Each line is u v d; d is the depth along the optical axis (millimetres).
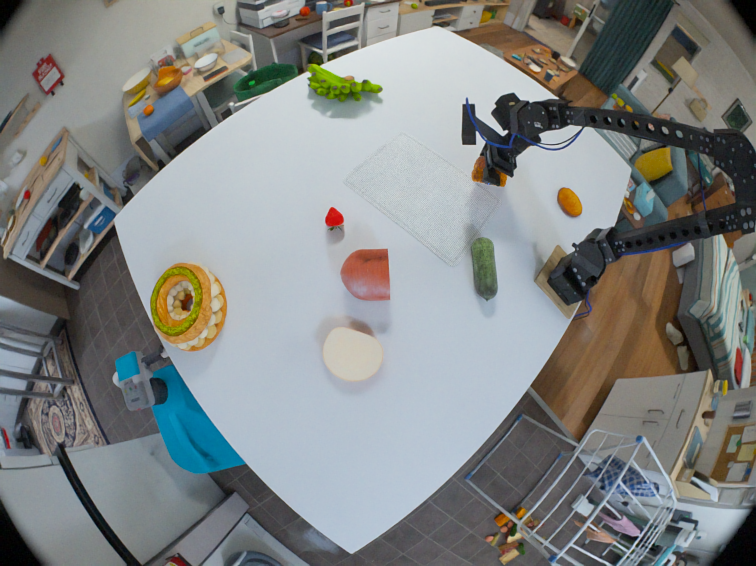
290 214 639
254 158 691
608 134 1512
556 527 1045
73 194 1129
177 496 786
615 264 1672
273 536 1031
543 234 659
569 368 1421
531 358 557
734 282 1090
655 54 1437
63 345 1217
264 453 470
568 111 359
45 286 1108
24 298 797
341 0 1433
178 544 493
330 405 514
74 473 349
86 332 1297
